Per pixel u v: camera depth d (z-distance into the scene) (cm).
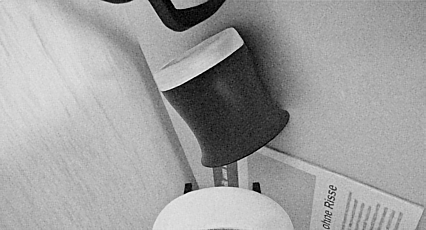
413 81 33.5
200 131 38.9
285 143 47.5
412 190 40.4
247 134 37.5
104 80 54.1
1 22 42.8
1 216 45.1
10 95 44.4
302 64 39.2
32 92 46.4
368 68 35.3
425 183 39.0
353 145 41.5
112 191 57.4
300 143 46.0
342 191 46.0
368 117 38.3
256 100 38.1
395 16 31.3
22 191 46.8
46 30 46.9
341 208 47.8
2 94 43.7
